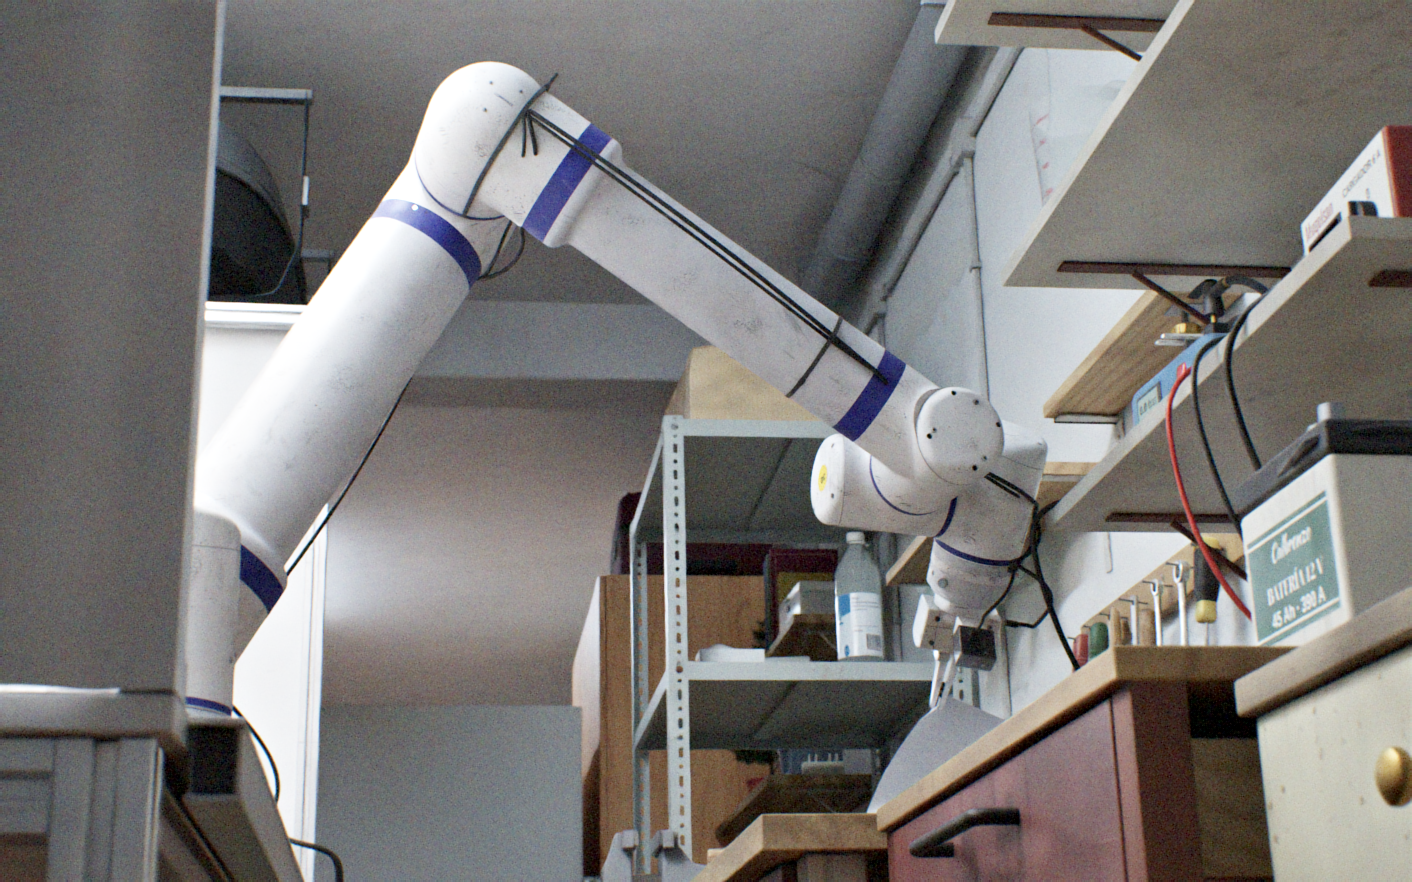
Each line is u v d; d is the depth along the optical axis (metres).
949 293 3.857
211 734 1.047
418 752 4.900
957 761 1.750
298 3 3.641
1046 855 1.509
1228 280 2.019
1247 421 1.859
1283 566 1.493
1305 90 1.862
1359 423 1.429
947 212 3.885
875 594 3.811
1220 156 1.990
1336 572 1.404
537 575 7.608
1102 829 1.379
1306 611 1.451
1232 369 1.724
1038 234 2.160
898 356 4.298
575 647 8.827
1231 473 2.015
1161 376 2.117
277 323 3.033
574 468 6.327
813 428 3.687
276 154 4.210
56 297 1.039
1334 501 1.412
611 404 5.143
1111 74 2.908
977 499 2.181
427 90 3.962
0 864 1.492
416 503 6.661
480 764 4.910
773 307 2.014
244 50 3.796
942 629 2.260
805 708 3.963
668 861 3.199
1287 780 1.248
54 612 0.989
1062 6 2.314
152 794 0.990
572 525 6.957
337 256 4.717
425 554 7.280
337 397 1.985
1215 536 2.427
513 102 1.980
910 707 3.978
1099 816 1.386
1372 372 1.739
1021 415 3.346
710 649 3.635
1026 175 3.341
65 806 0.981
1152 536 2.703
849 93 4.011
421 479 6.407
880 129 3.888
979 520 2.189
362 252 2.058
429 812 4.857
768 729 4.104
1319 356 1.698
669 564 3.568
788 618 4.559
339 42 3.777
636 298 5.000
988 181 3.583
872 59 3.883
